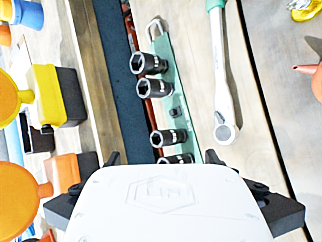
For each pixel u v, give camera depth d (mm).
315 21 392
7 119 639
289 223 155
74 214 133
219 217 118
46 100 686
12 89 664
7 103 643
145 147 756
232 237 107
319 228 410
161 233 109
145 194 139
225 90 461
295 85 410
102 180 162
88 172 704
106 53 740
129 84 772
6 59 1224
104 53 735
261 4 438
